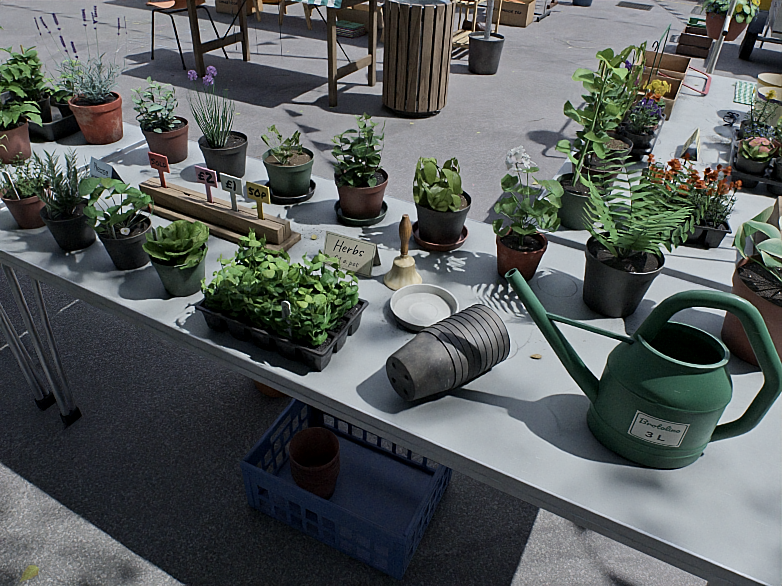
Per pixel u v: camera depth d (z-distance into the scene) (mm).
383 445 1759
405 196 3046
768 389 803
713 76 2616
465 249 1355
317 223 1424
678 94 2268
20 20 5899
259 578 1419
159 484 1619
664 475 870
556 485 850
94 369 1964
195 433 1767
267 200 1281
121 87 4279
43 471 1634
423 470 1679
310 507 1420
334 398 970
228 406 1859
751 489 853
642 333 823
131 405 1845
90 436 1740
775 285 1041
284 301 973
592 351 1088
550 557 1491
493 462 879
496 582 1434
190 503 1576
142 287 1193
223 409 1848
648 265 1123
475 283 1248
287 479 1637
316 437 1573
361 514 1558
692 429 822
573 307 1194
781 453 909
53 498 1567
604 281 1121
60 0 6728
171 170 1629
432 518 1570
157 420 1801
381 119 3921
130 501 1572
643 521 806
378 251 1334
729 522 808
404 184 3157
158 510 1555
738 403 993
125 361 2001
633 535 801
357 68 4210
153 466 1666
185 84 4372
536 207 1150
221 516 1549
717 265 1342
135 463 1671
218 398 1884
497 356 982
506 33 6062
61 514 1530
